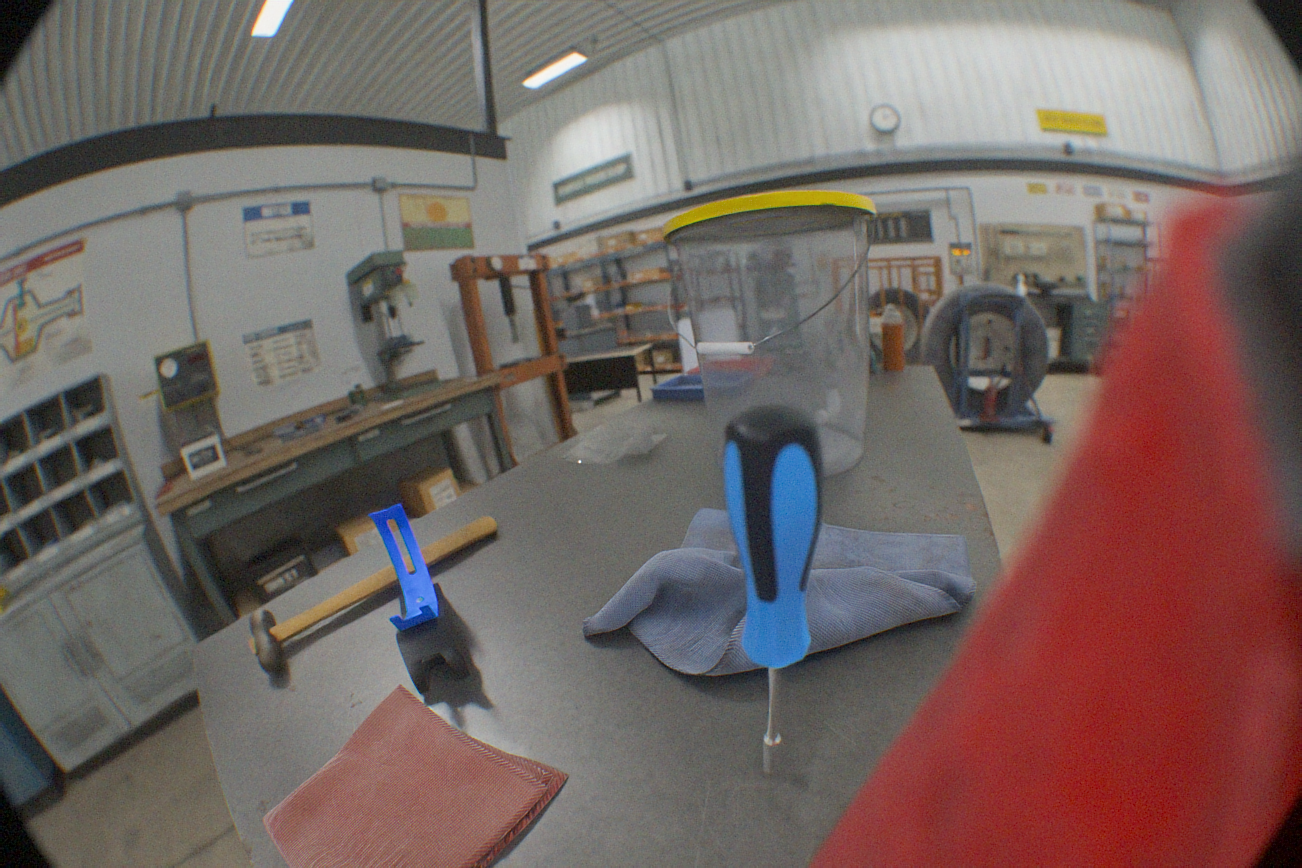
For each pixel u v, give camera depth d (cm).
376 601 43.0
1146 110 199.2
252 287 157.6
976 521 40.6
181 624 96.3
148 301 107.4
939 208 430.7
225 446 148.6
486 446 306.1
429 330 259.6
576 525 56.7
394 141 212.0
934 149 400.6
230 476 111.3
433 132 235.0
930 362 283.1
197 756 71.9
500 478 78.4
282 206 162.6
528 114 676.3
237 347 154.8
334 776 19.6
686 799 20.0
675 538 50.2
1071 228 339.4
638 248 615.4
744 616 30.9
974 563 34.4
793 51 435.1
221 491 110.5
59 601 45.7
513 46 460.8
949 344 272.1
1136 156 241.7
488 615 39.9
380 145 204.9
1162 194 236.6
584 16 420.1
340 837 15.1
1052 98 283.5
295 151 160.0
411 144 223.1
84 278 71.4
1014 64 291.5
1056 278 373.9
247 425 162.7
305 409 187.4
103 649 60.0
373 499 229.8
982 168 378.6
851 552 41.0
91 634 56.6
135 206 87.8
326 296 196.4
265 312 166.3
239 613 132.3
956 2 288.3
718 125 532.2
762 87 478.8
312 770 20.2
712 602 35.3
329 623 38.7
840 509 49.9
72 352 72.0
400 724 25.4
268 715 24.5
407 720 25.8
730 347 53.7
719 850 16.5
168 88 184.3
